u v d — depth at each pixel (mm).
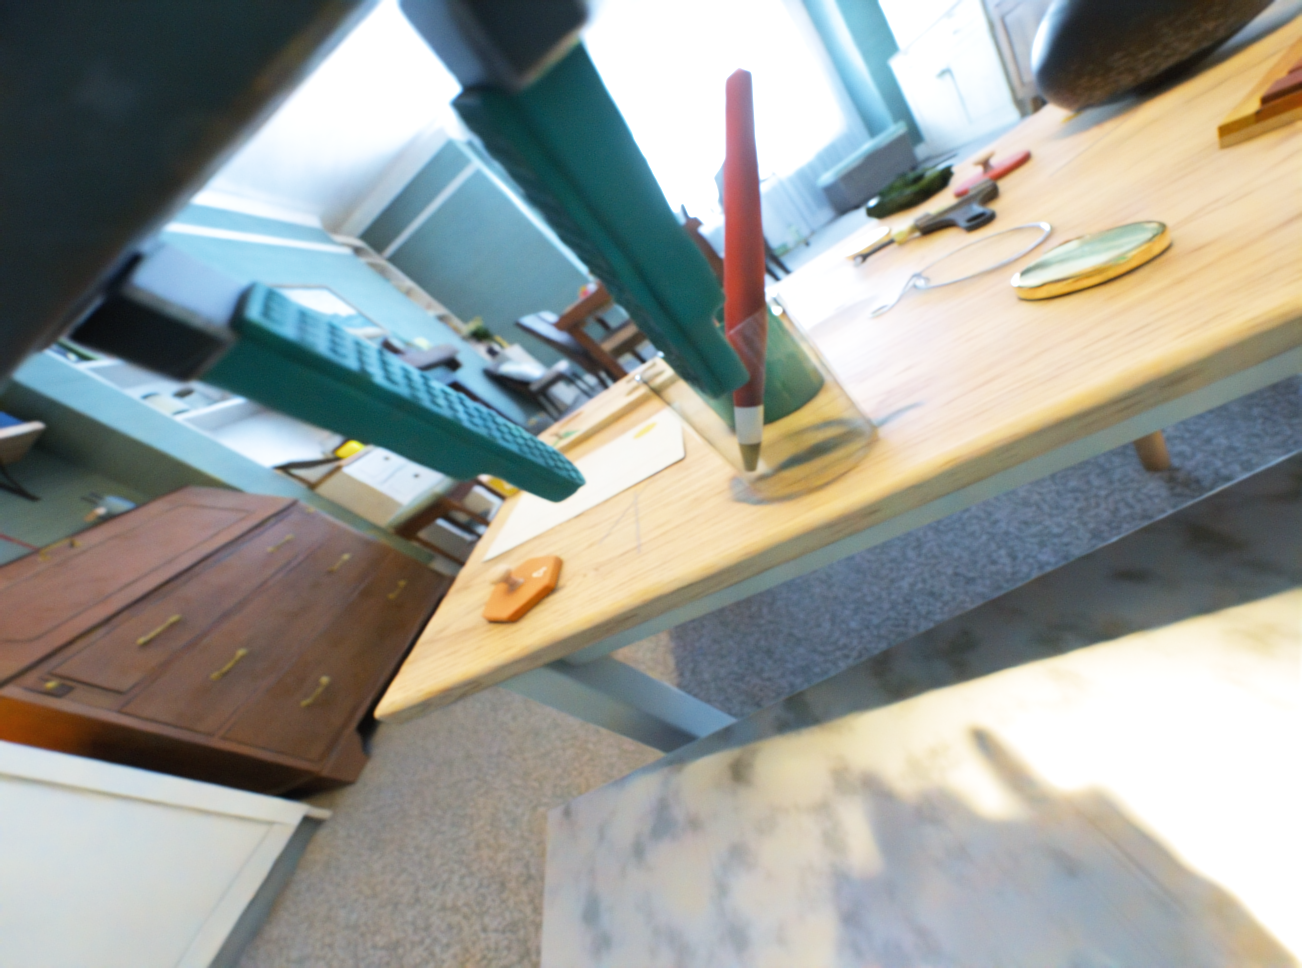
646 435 390
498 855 717
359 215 4160
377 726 1355
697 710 391
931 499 163
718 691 720
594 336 4972
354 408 70
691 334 84
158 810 904
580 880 272
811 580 792
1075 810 177
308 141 3038
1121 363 140
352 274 3617
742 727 289
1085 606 230
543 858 665
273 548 1417
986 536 658
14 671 878
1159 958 141
